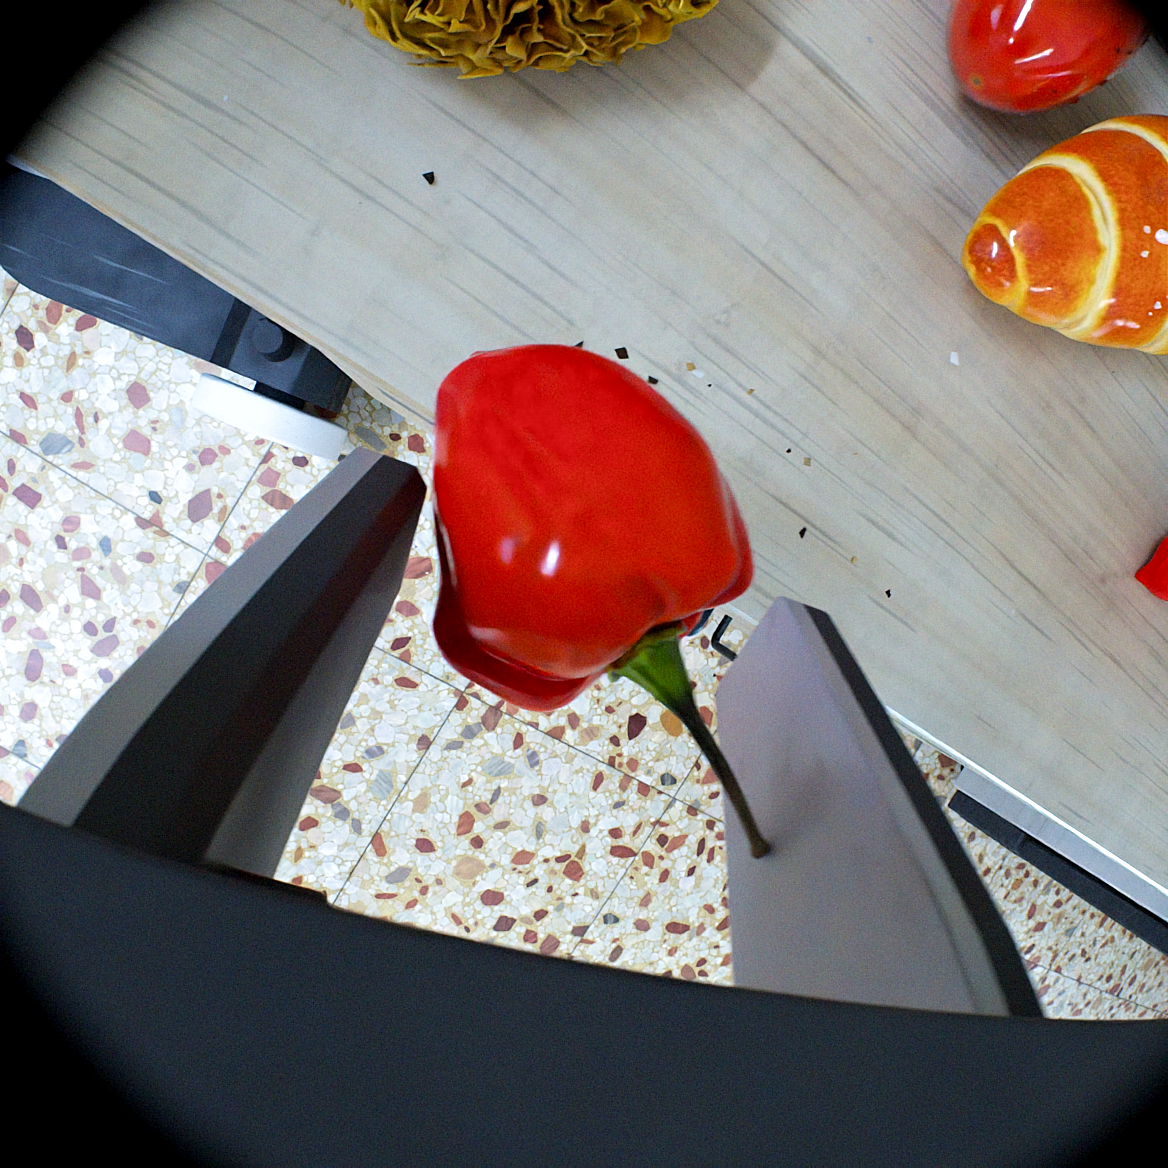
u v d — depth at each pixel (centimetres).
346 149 13.6
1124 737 23.6
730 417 17.0
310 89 13.1
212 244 13.1
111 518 90.0
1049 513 20.6
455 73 13.9
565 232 15.2
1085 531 21.2
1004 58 14.2
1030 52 13.8
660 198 15.7
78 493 88.1
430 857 111.8
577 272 15.4
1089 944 169.7
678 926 128.3
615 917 123.9
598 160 15.1
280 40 12.7
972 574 20.1
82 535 89.1
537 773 114.8
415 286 14.5
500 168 14.5
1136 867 25.3
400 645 104.9
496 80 14.2
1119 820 24.4
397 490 6.9
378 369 14.5
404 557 7.8
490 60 12.6
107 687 93.1
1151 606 22.8
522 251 15.0
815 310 17.2
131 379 87.9
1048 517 20.6
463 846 113.2
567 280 15.4
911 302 18.0
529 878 117.6
